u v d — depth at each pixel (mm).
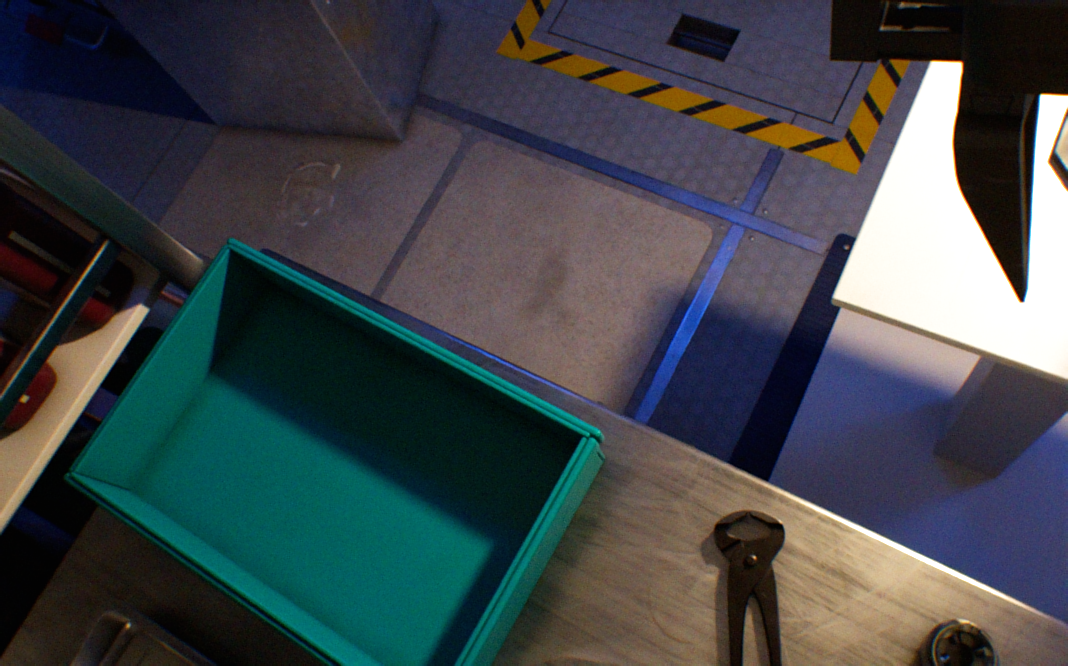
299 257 1932
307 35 1684
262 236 1970
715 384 1660
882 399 1577
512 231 1852
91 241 871
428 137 1973
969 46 209
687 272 1745
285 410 795
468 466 744
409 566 725
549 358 1740
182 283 826
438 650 698
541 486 727
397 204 1930
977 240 732
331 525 750
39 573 959
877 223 754
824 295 1674
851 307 737
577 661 680
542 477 729
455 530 728
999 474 1469
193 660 703
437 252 1870
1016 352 696
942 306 719
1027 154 323
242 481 780
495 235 1856
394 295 1855
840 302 738
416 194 1929
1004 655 626
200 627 748
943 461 1522
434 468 750
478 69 2012
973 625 592
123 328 829
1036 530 1458
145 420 779
